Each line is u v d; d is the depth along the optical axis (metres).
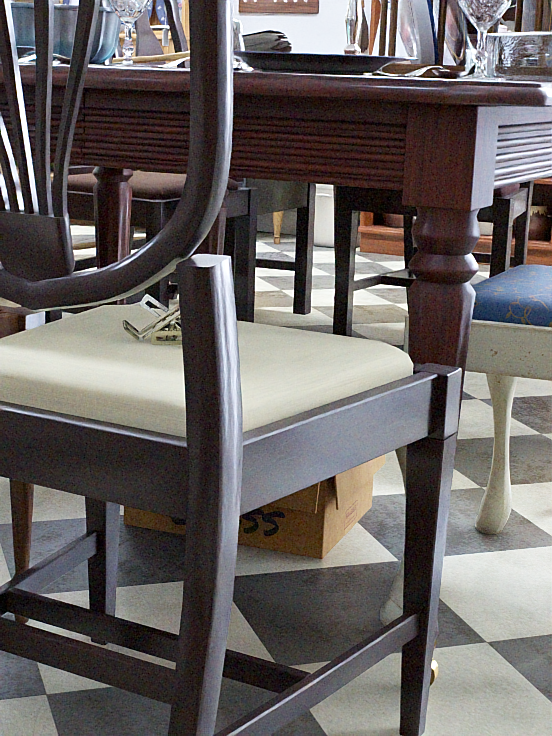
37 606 1.436
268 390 1.172
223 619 1.102
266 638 1.728
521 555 2.061
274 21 5.826
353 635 1.747
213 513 1.064
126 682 1.144
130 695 1.559
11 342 1.301
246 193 3.370
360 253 5.433
